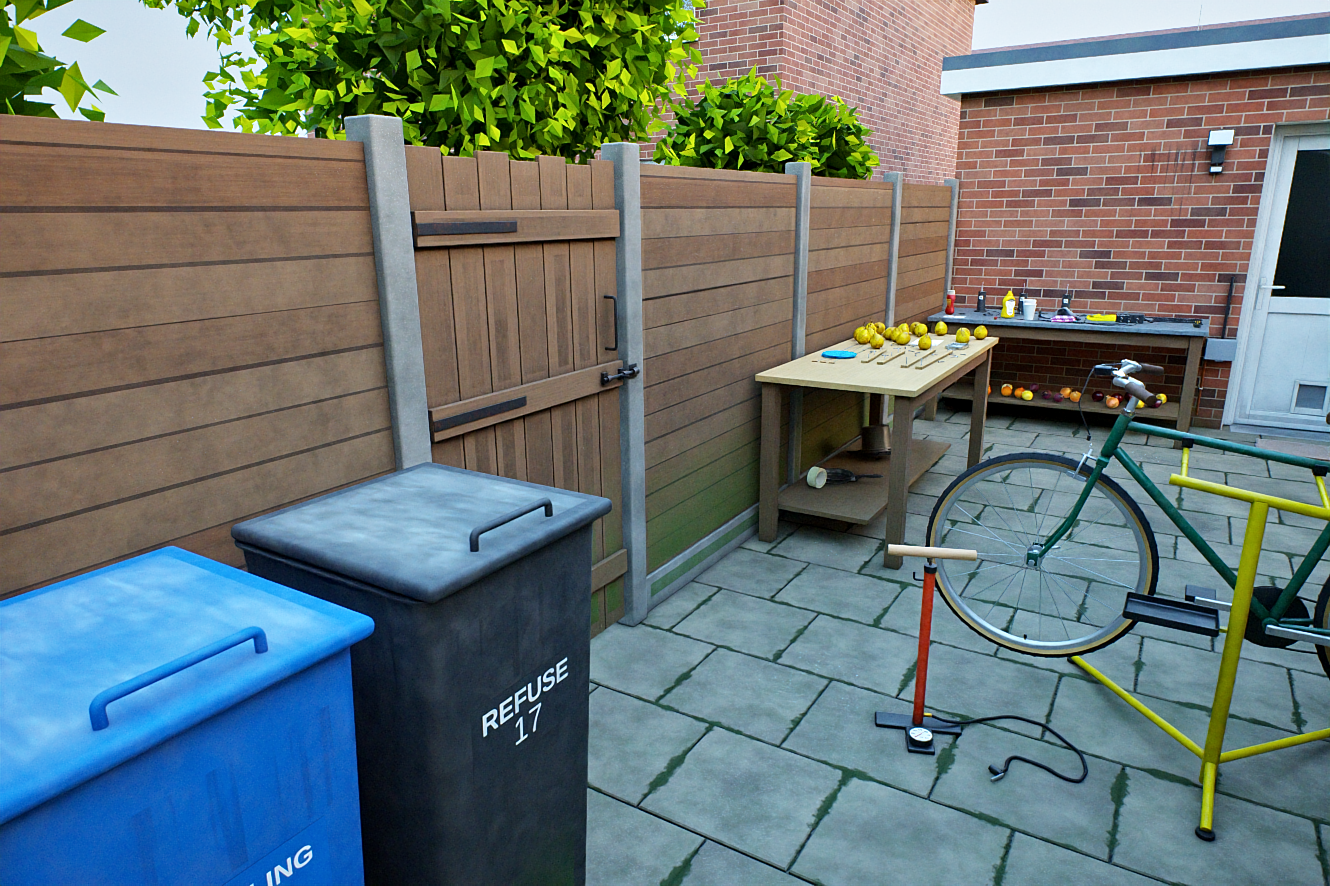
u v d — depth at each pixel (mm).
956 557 2463
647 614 3404
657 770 2451
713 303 3552
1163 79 5796
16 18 1844
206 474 1770
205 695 1013
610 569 3109
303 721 1166
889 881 2033
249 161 1758
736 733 2617
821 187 4374
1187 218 5908
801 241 4171
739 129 4799
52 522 1535
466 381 2380
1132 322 5784
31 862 893
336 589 1447
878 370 3983
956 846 2142
